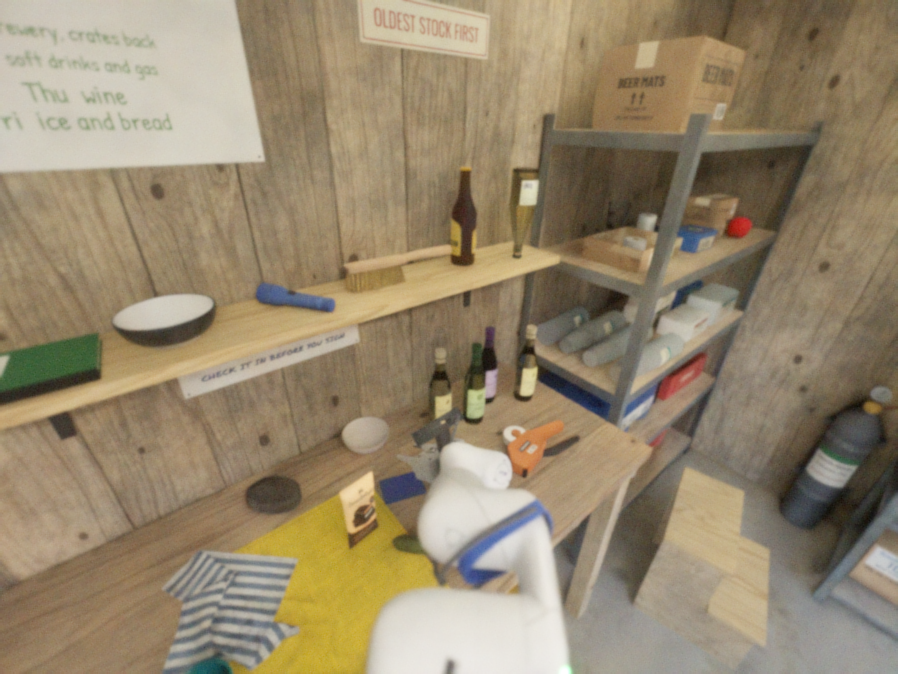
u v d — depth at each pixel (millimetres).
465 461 681
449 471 552
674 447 2190
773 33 1565
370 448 1033
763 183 1722
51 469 751
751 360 1954
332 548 849
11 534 751
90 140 616
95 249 670
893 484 1481
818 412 1805
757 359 1933
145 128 650
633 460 1087
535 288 1517
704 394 1988
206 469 950
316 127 813
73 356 618
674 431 2305
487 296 1357
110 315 718
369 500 821
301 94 774
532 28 1053
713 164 1843
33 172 592
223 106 703
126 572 799
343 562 823
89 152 620
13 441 699
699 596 1352
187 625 713
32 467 731
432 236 1109
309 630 712
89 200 642
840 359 1692
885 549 1467
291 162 809
